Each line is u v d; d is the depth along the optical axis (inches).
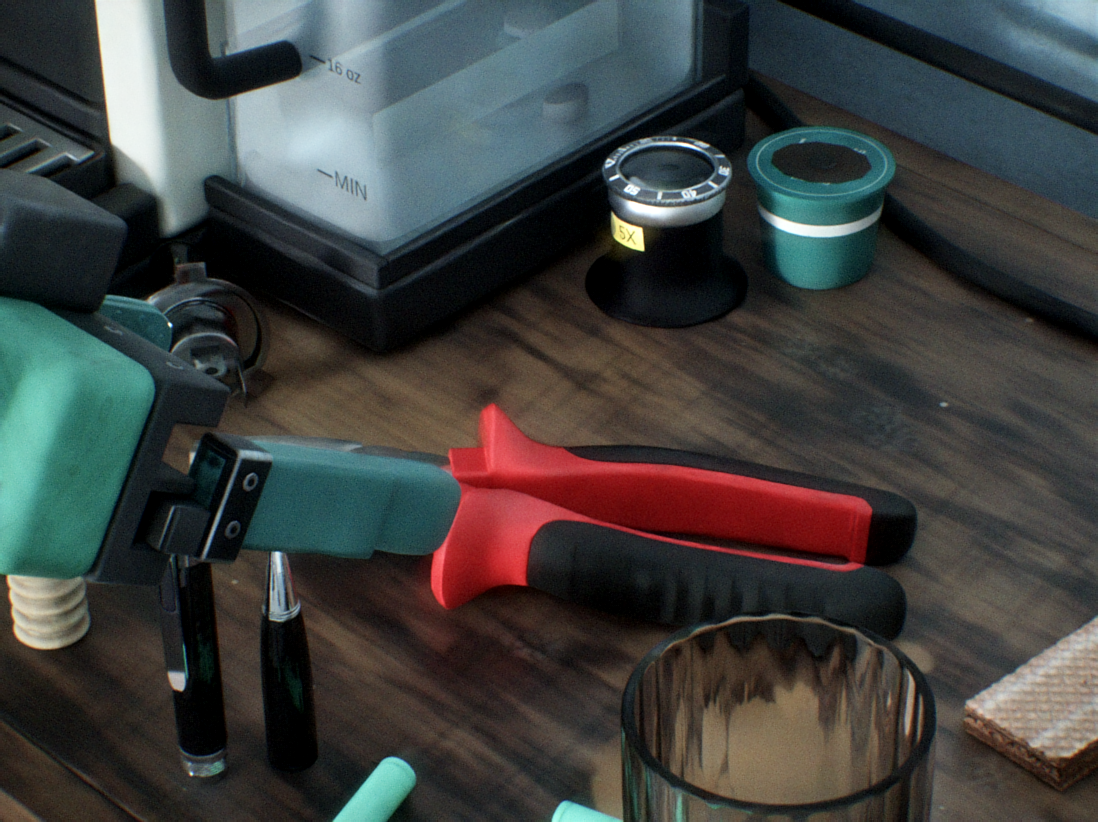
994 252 38.85
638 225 37.21
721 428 35.79
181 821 30.42
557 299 38.12
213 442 25.89
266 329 35.99
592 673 32.18
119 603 33.29
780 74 44.84
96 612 33.16
